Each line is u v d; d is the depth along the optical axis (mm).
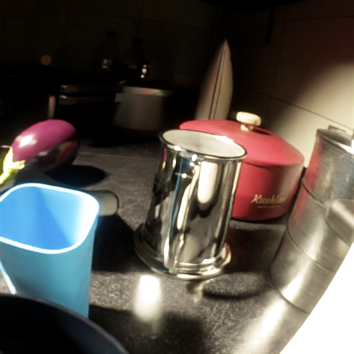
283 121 569
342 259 194
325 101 430
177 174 234
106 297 212
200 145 300
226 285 254
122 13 929
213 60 565
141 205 371
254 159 338
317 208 214
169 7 951
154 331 189
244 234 348
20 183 200
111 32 869
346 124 378
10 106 549
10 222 150
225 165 230
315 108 460
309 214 223
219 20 1005
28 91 574
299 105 511
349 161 184
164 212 248
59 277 122
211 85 577
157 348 174
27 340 117
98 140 597
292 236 244
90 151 525
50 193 167
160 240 257
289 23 533
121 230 309
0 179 316
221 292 244
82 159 481
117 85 601
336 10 369
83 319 106
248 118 404
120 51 994
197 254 255
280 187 361
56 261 115
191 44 1031
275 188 358
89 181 407
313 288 215
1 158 478
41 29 882
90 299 206
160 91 616
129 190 405
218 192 237
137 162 515
